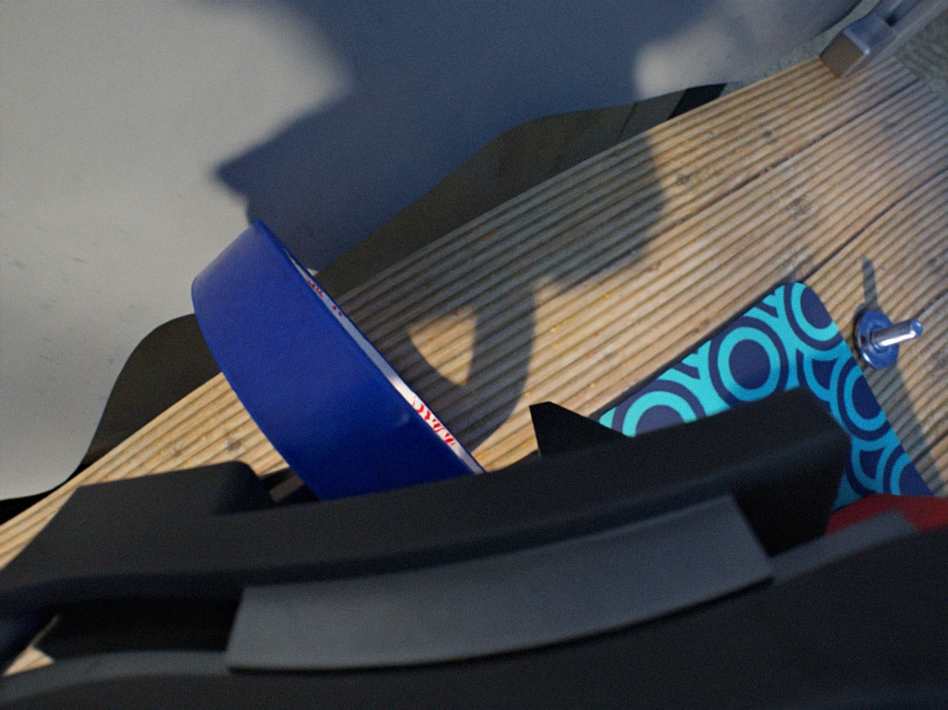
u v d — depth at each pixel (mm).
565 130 379
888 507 126
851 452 150
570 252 171
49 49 55
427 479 65
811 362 158
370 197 154
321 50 89
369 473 64
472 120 158
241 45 75
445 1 100
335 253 168
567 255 170
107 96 65
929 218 172
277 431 63
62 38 55
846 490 147
